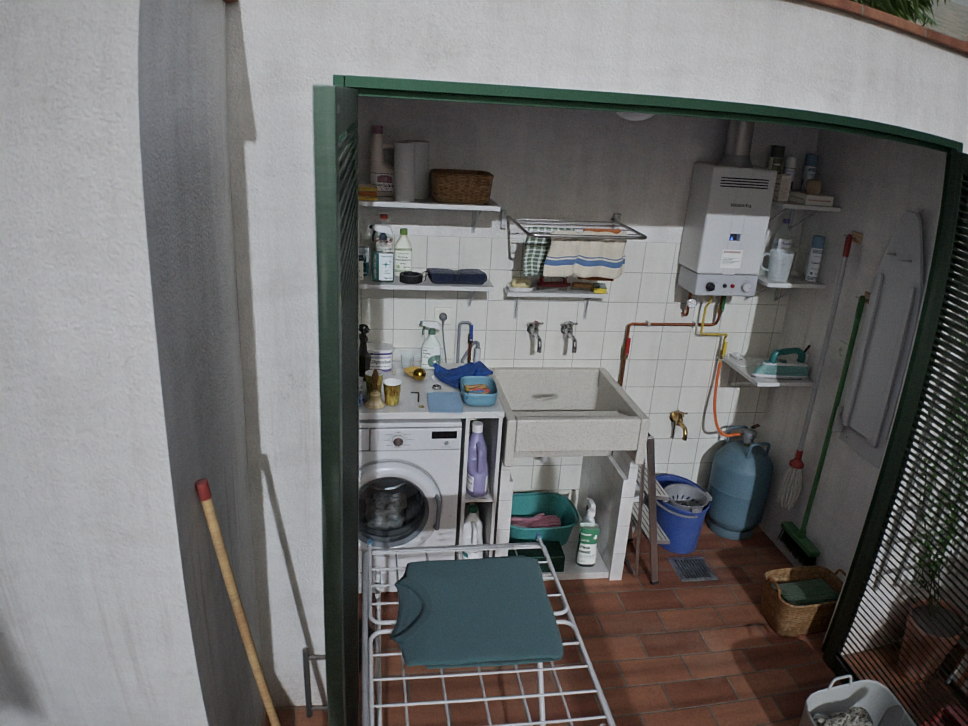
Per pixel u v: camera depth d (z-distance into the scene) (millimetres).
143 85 1098
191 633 1436
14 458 1249
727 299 3529
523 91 1899
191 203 1452
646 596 3231
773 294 3556
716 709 2603
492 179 2936
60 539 1319
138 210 1136
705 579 3368
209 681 1582
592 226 3298
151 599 1393
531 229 2961
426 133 3048
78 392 1226
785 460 3595
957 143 2126
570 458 3725
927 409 2336
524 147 3128
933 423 2504
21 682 1433
